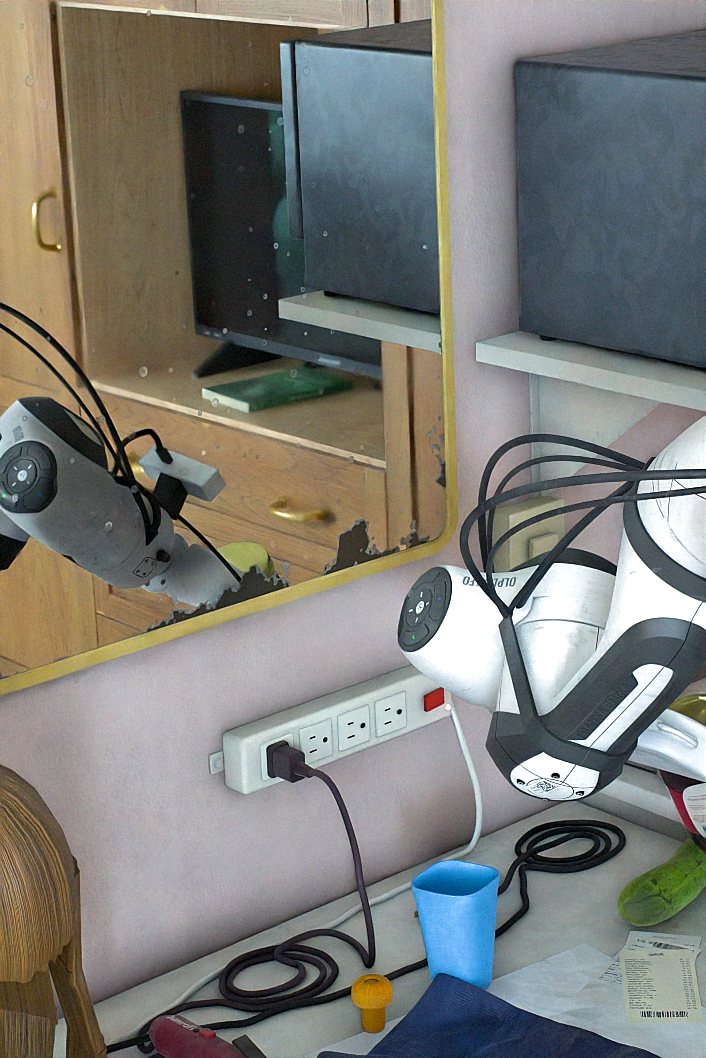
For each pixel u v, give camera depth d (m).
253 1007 2.047
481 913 2.029
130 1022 2.042
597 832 2.346
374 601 2.212
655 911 2.137
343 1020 2.031
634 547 1.620
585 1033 1.984
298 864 2.215
